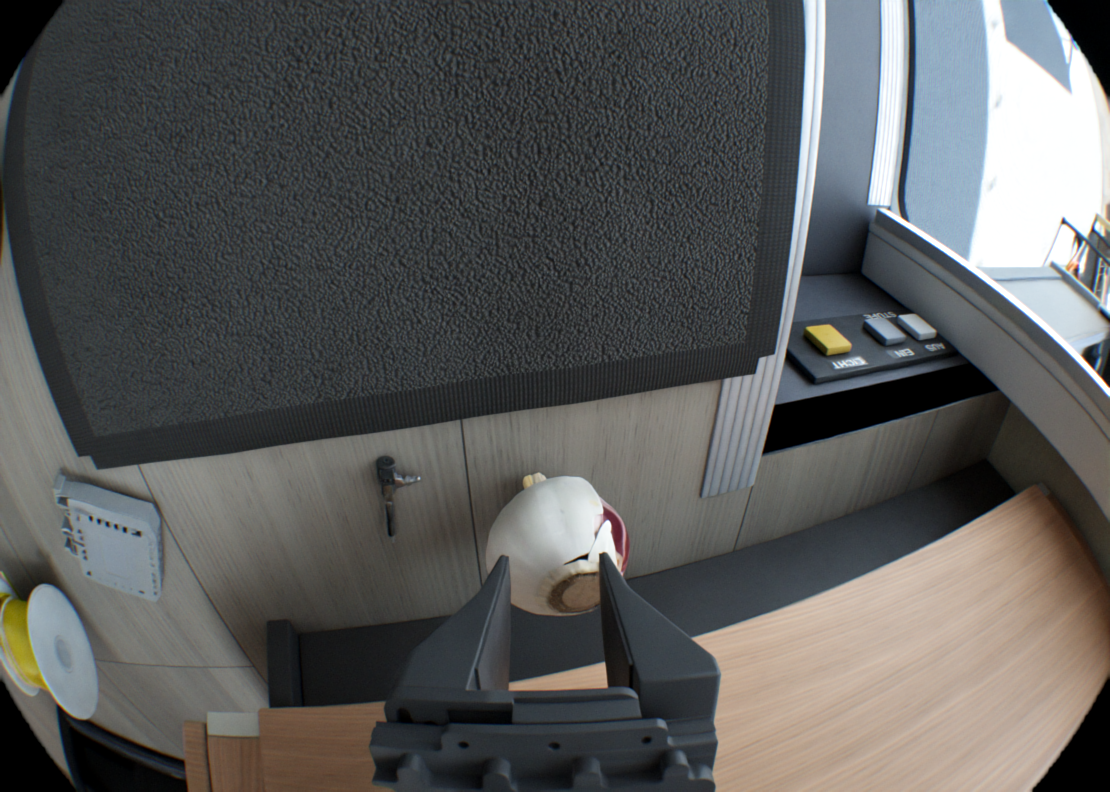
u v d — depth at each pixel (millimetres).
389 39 167
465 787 118
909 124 464
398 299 219
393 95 178
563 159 206
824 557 360
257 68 158
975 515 375
